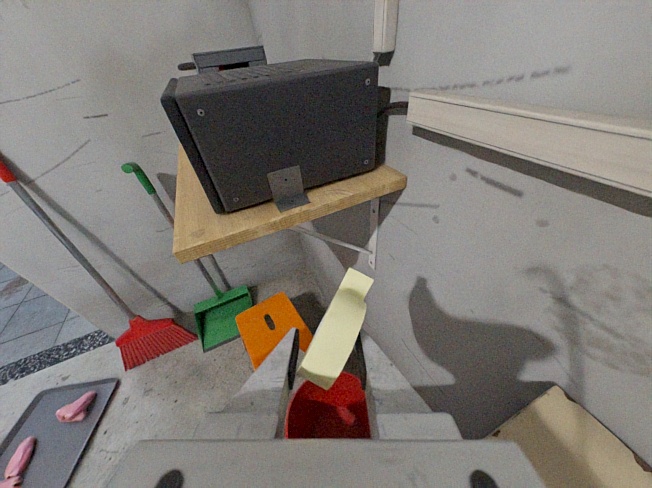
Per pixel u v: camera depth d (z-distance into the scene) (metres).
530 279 0.218
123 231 0.885
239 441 0.069
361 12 0.293
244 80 0.230
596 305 0.180
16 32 0.550
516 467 0.063
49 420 0.919
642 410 0.177
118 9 0.591
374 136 0.301
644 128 0.121
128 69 0.655
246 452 0.066
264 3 0.569
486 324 0.286
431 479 0.061
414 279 0.394
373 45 0.272
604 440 0.190
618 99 0.137
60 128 0.666
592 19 0.135
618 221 0.154
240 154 0.246
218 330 1.141
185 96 0.202
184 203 0.318
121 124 0.713
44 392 0.987
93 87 0.648
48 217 0.728
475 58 0.196
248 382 0.107
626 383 0.180
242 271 1.235
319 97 0.247
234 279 1.244
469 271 0.281
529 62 0.166
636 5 0.121
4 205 0.709
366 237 0.507
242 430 0.084
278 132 0.250
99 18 0.587
